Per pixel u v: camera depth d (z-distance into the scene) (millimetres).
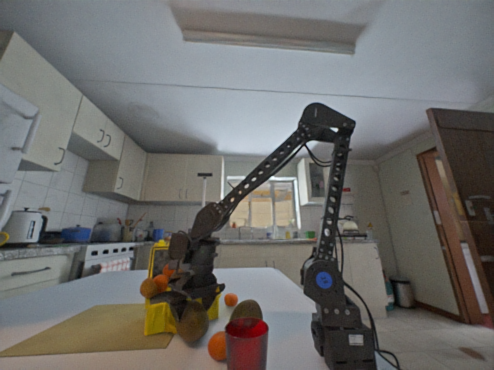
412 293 2483
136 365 341
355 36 1238
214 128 2284
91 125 1647
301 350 382
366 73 1522
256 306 435
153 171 2595
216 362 348
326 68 1474
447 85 1650
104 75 1523
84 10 1085
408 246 2663
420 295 2479
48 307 626
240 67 1460
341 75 1539
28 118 854
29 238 1079
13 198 1339
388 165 3040
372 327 388
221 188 2618
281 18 1132
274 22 1153
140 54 1350
